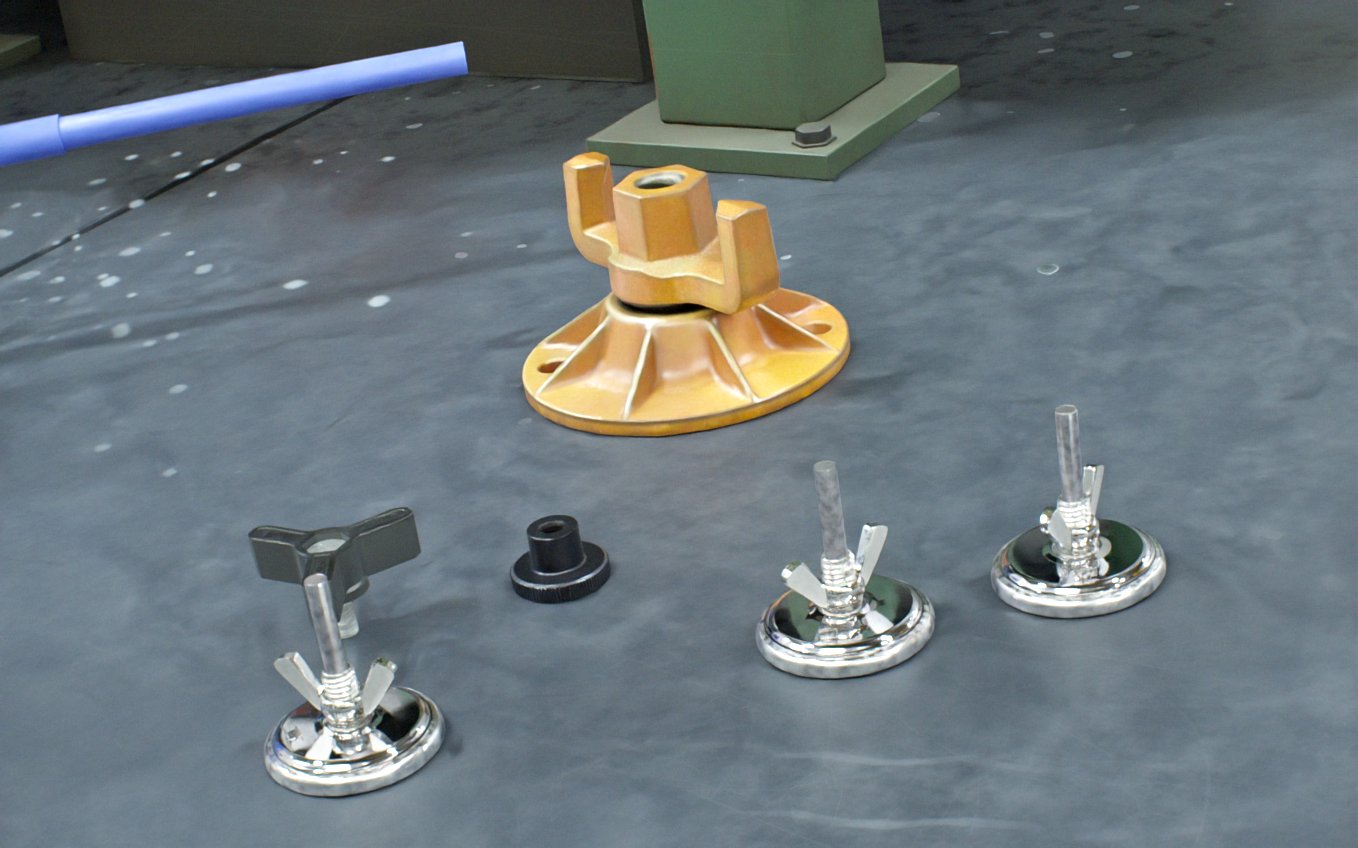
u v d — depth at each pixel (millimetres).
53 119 927
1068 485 652
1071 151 1007
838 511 638
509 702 644
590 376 829
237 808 610
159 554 761
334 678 619
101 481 823
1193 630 628
